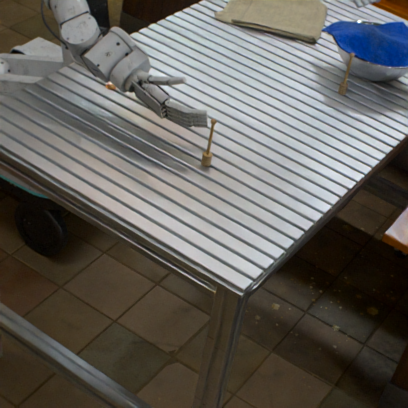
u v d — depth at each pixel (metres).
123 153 1.711
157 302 2.471
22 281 2.433
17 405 2.107
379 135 1.938
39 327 2.314
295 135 1.874
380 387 2.378
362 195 3.051
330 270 2.715
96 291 2.459
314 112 1.961
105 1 2.280
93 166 1.662
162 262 1.574
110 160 1.686
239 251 1.552
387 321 2.585
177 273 1.566
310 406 2.282
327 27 2.148
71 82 1.877
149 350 2.328
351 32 2.079
